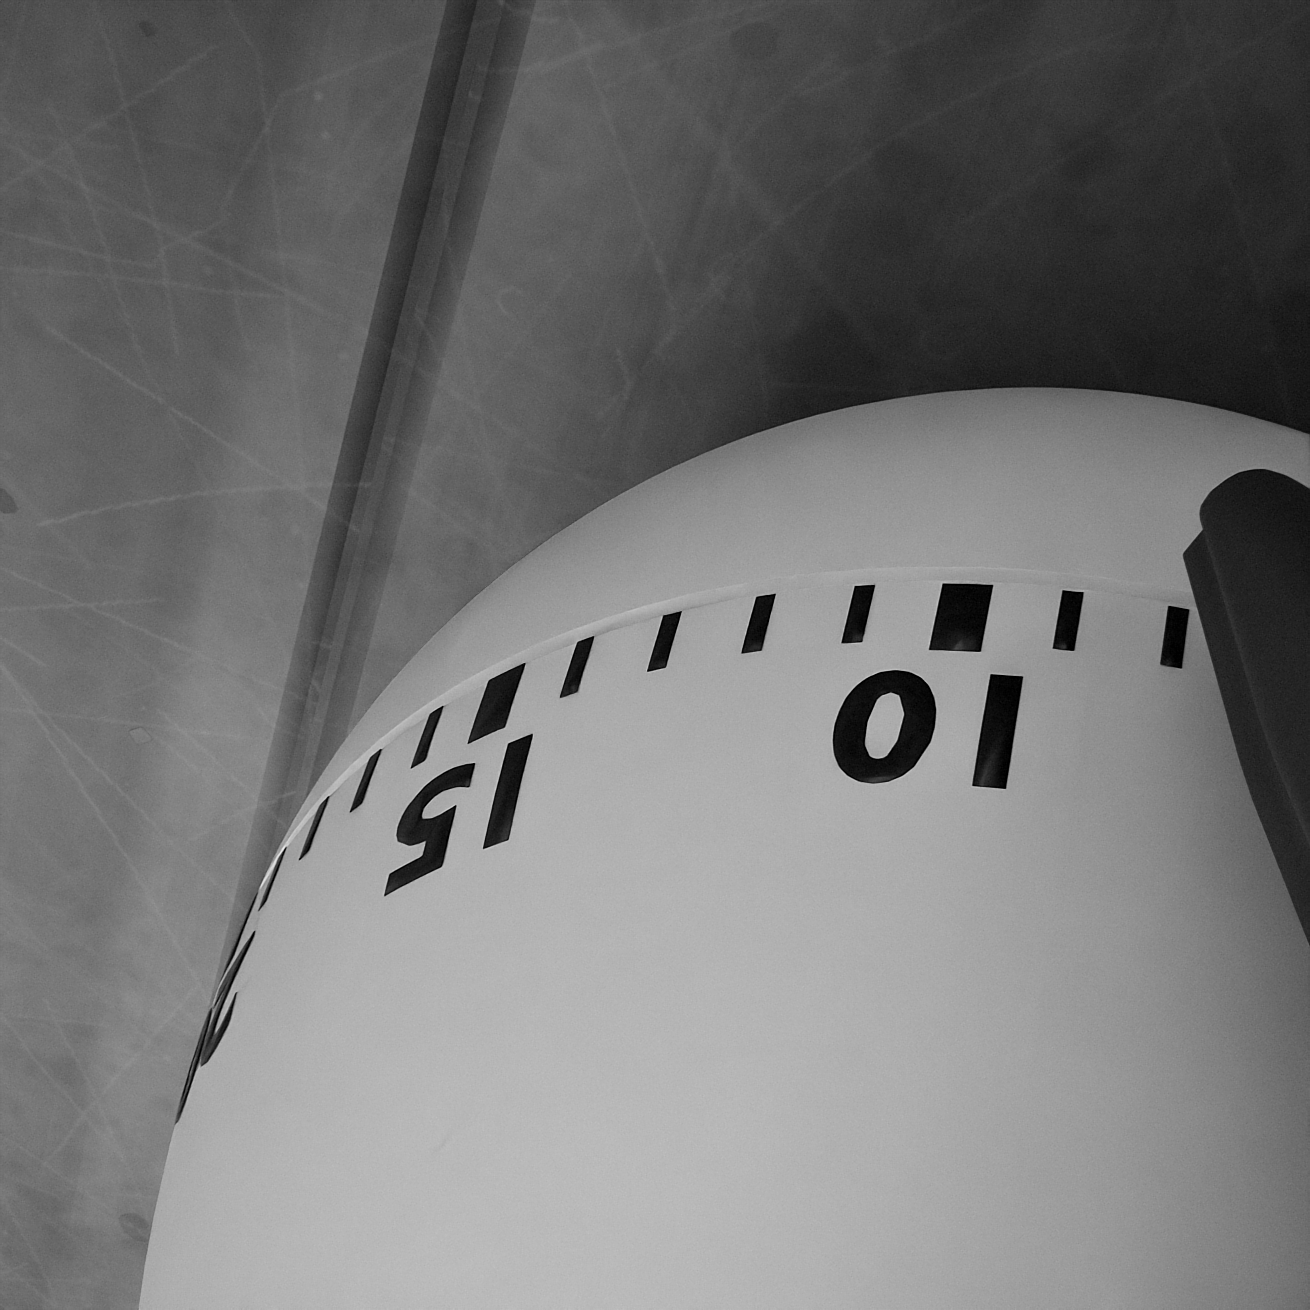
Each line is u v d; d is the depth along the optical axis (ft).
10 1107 0.516
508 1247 0.251
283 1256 0.269
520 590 0.319
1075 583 0.285
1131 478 0.299
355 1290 0.259
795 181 0.372
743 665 0.282
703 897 0.263
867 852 0.261
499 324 0.394
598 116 0.372
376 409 0.407
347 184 0.386
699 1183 0.246
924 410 0.322
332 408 0.409
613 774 0.278
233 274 0.398
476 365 0.399
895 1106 0.245
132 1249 0.533
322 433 0.412
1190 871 0.258
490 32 0.368
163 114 0.385
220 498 0.422
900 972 0.252
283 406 0.410
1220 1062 0.247
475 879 0.279
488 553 0.419
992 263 0.374
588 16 0.364
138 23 0.378
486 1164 0.256
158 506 0.426
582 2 0.363
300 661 0.438
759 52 0.362
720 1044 0.252
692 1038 0.254
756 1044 0.251
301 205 0.389
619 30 0.364
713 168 0.373
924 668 0.275
